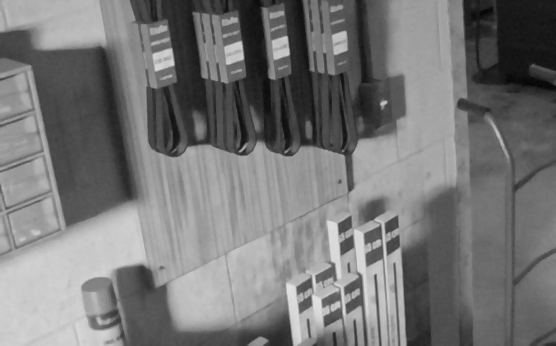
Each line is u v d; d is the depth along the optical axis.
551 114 5.372
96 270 1.749
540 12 5.617
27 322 1.663
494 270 3.692
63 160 1.648
